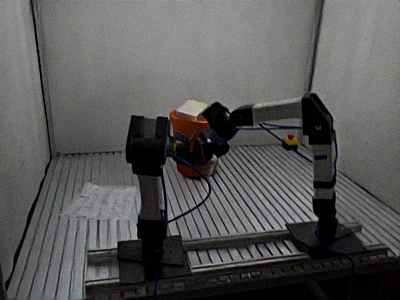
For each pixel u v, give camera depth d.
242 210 1.452
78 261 1.116
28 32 1.513
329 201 1.148
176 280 1.043
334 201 1.187
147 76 1.855
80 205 1.423
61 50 1.721
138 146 0.859
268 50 1.954
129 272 1.025
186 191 1.571
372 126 1.598
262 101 2.052
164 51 1.832
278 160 1.941
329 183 1.136
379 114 1.554
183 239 1.192
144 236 1.045
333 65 1.842
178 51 1.848
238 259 1.157
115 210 1.400
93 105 1.846
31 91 1.486
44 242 1.217
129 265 1.052
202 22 1.822
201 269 1.058
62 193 1.508
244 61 1.946
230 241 1.208
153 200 0.971
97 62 1.778
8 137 1.126
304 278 1.159
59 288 1.024
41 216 1.363
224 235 1.222
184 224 1.333
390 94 1.486
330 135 1.084
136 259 1.063
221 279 1.068
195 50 1.865
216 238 1.212
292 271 1.132
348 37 1.723
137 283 1.020
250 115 1.164
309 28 1.967
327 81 1.898
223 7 1.823
